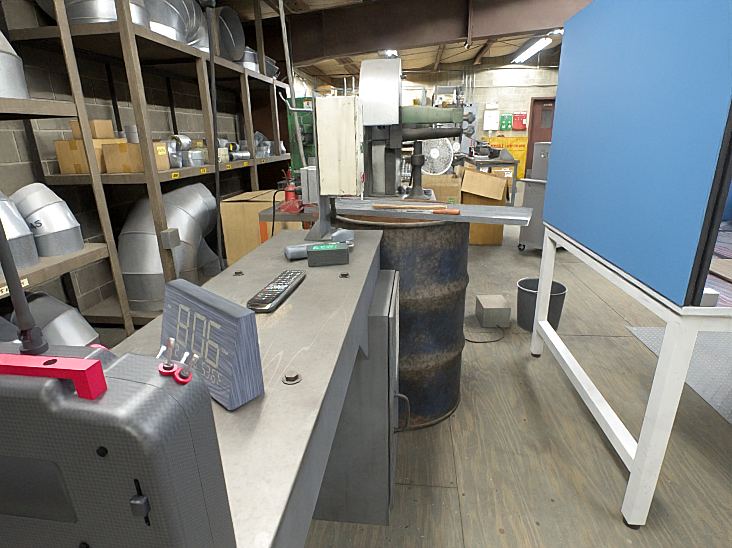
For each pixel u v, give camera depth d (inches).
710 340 92.03
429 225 55.75
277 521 12.89
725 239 62.65
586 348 90.40
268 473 14.79
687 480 55.22
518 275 138.37
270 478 14.56
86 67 108.76
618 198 50.87
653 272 43.36
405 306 59.55
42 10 95.09
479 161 228.57
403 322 60.45
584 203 60.85
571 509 51.54
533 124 419.88
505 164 228.32
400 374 63.32
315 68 355.94
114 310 106.61
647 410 45.08
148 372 8.85
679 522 49.22
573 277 135.27
